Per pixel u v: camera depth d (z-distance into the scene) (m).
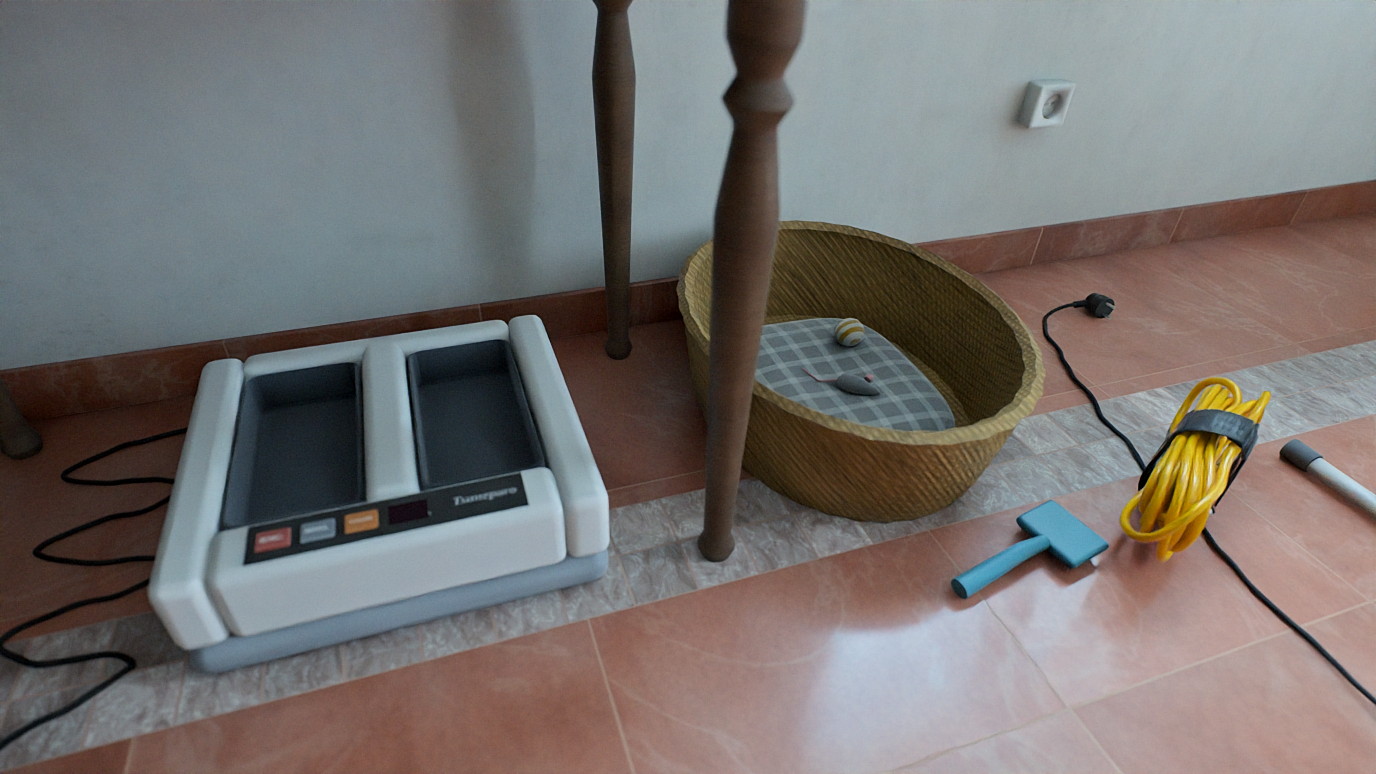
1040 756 0.670
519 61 0.929
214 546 0.660
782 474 0.880
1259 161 1.465
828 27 1.030
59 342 0.947
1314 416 1.074
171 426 0.981
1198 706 0.713
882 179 1.205
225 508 0.703
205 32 0.811
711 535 0.811
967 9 1.081
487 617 0.766
